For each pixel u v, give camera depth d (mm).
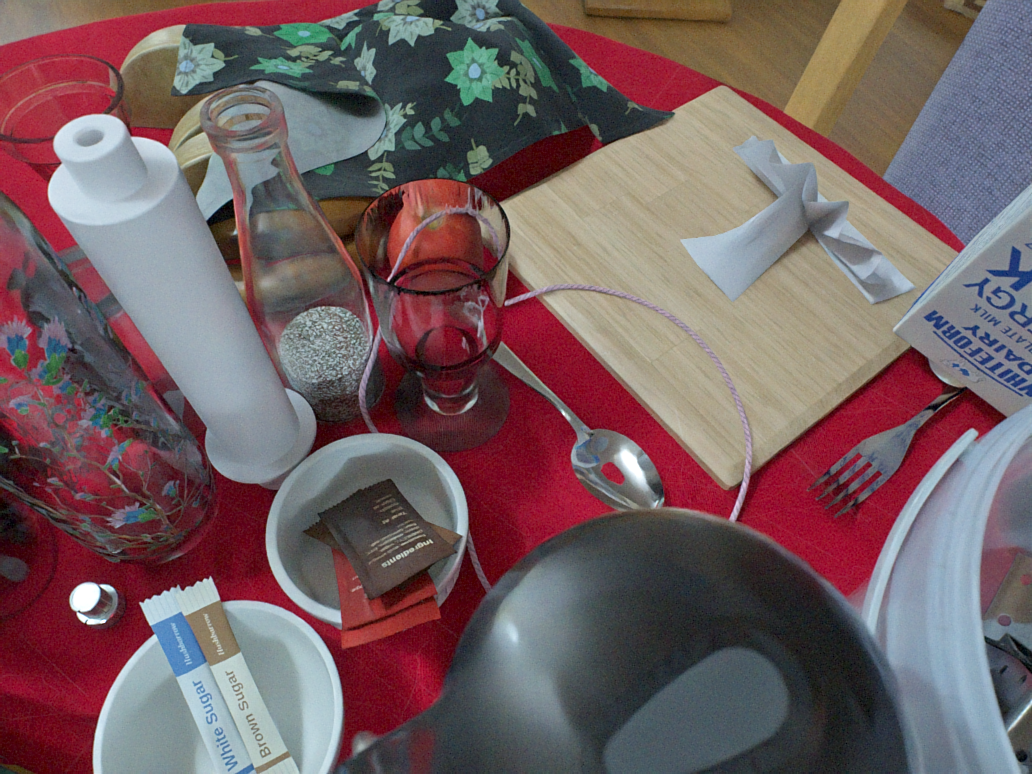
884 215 506
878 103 1767
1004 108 552
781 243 477
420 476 387
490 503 403
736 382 433
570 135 562
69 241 498
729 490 410
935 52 1878
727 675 115
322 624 368
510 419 431
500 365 451
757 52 1864
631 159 531
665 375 435
